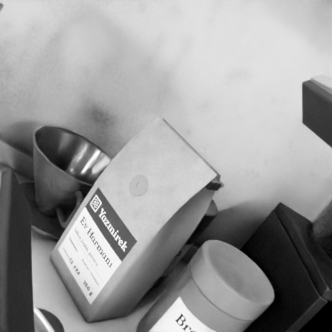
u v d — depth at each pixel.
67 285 0.422
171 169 0.375
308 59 0.520
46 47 0.504
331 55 0.519
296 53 0.517
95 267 0.396
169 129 0.395
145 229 0.365
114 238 0.384
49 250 0.463
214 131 0.556
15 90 0.524
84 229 0.413
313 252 0.460
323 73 0.528
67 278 0.423
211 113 0.546
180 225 0.386
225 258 0.409
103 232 0.394
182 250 0.496
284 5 0.492
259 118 0.551
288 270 0.468
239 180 0.586
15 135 0.548
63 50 0.506
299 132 0.560
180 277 0.407
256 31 0.505
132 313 0.455
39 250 0.452
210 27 0.502
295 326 0.411
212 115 0.547
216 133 0.557
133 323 0.441
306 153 0.573
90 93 0.530
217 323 0.372
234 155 0.570
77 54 0.509
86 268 0.404
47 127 0.496
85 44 0.505
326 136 0.069
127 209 0.381
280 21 0.500
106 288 0.384
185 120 0.549
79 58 0.511
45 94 0.528
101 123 0.546
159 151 0.388
